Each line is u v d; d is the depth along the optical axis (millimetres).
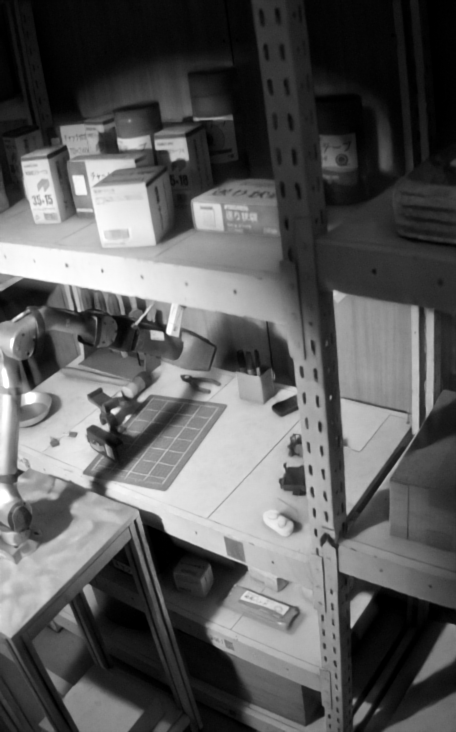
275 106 972
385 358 1842
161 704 1979
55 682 2252
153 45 1761
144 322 2304
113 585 1973
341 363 1933
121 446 1754
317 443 1245
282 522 1502
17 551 1473
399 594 2247
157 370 2159
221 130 1541
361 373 1910
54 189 1498
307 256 1065
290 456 1723
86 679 1965
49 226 1529
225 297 1203
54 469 1829
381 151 1567
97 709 1868
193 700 1953
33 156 1472
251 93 1679
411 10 1253
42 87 1949
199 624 1804
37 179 1498
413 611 2153
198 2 1623
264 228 1283
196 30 1669
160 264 1251
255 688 1898
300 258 1074
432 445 1333
